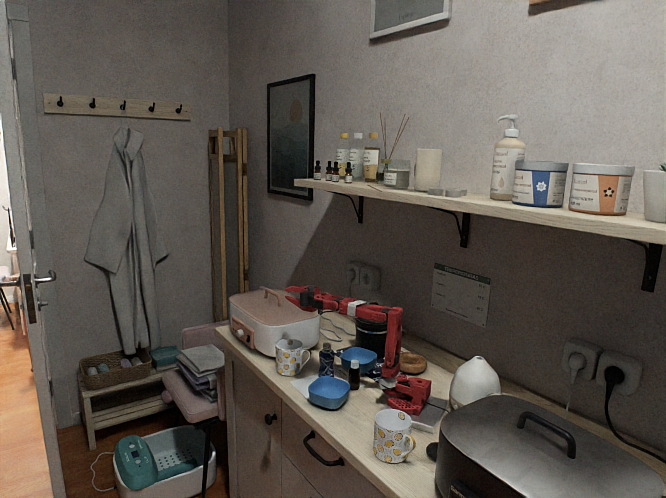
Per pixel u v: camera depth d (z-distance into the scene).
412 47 1.356
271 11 2.035
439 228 1.347
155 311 2.380
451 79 1.250
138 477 1.752
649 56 0.849
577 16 0.951
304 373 1.320
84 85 2.104
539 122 1.052
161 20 2.243
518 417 0.828
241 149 2.183
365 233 1.642
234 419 1.669
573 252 1.019
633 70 0.875
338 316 1.786
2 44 1.270
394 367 1.119
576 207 0.858
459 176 1.265
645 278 0.897
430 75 1.311
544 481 0.671
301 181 1.556
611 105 0.917
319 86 1.783
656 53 0.838
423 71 1.331
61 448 2.183
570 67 0.978
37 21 1.944
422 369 1.325
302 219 1.999
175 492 1.831
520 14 1.059
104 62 2.134
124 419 2.253
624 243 0.926
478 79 1.178
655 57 0.841
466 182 1.247
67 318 2.262
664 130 0.843
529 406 0.881
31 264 1.428
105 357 2.369
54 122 2.063
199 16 2.346
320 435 1.137
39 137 2.040
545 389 1.111
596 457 0.718
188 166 2.474
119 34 2.146
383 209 1.546
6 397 2.602
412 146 1.402
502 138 1.139
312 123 1.833
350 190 1.332
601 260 0.969
